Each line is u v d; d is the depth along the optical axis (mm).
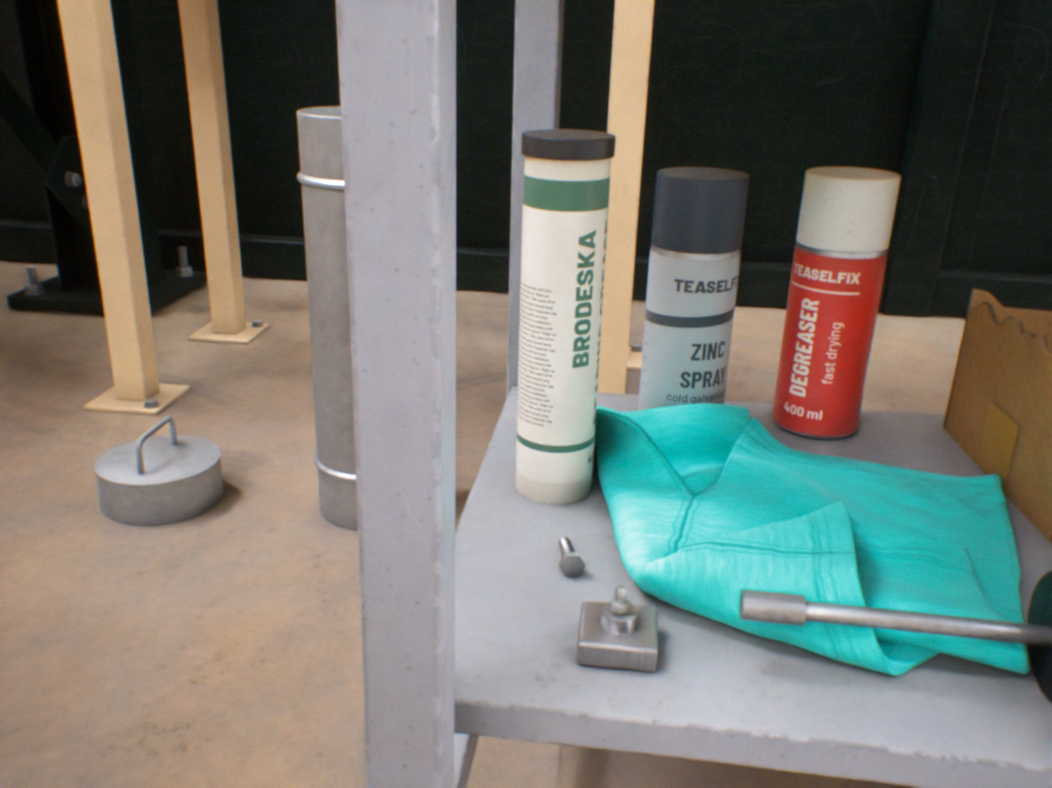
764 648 509
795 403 765
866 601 511
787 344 763
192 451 1290
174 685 935
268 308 2131
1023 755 443
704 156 2196
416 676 418
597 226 593
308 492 1314
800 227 736
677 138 2189
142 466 1220
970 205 2166
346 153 341
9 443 1439
